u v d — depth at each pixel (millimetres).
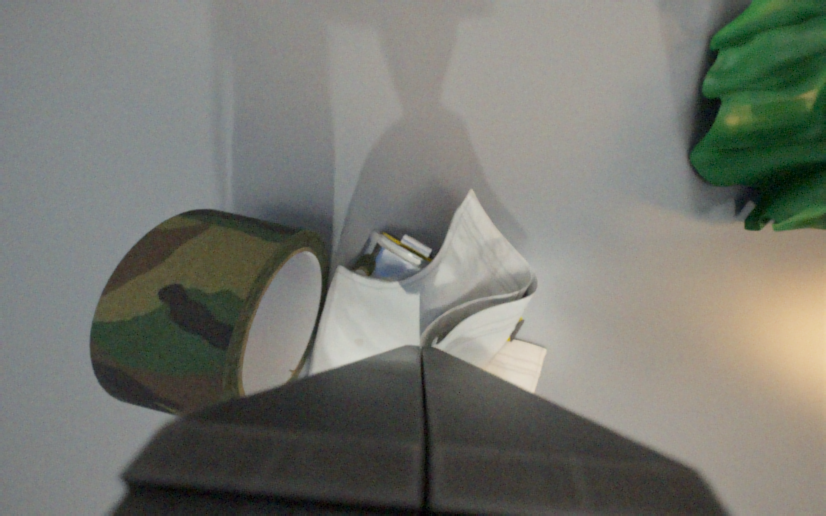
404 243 155
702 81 187
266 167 207
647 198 195
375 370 61
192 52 203
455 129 198
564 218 199
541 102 193
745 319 199
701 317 200
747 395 204
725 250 196
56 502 242
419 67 196
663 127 191
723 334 201
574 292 204
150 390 118
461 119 197
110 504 239
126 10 203
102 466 236
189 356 112
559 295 204
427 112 198
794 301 196
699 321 201
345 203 207
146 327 112
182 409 122
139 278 116
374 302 149
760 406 204
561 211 199
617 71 189
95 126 211
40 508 243
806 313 197
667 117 190
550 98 193
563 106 193
